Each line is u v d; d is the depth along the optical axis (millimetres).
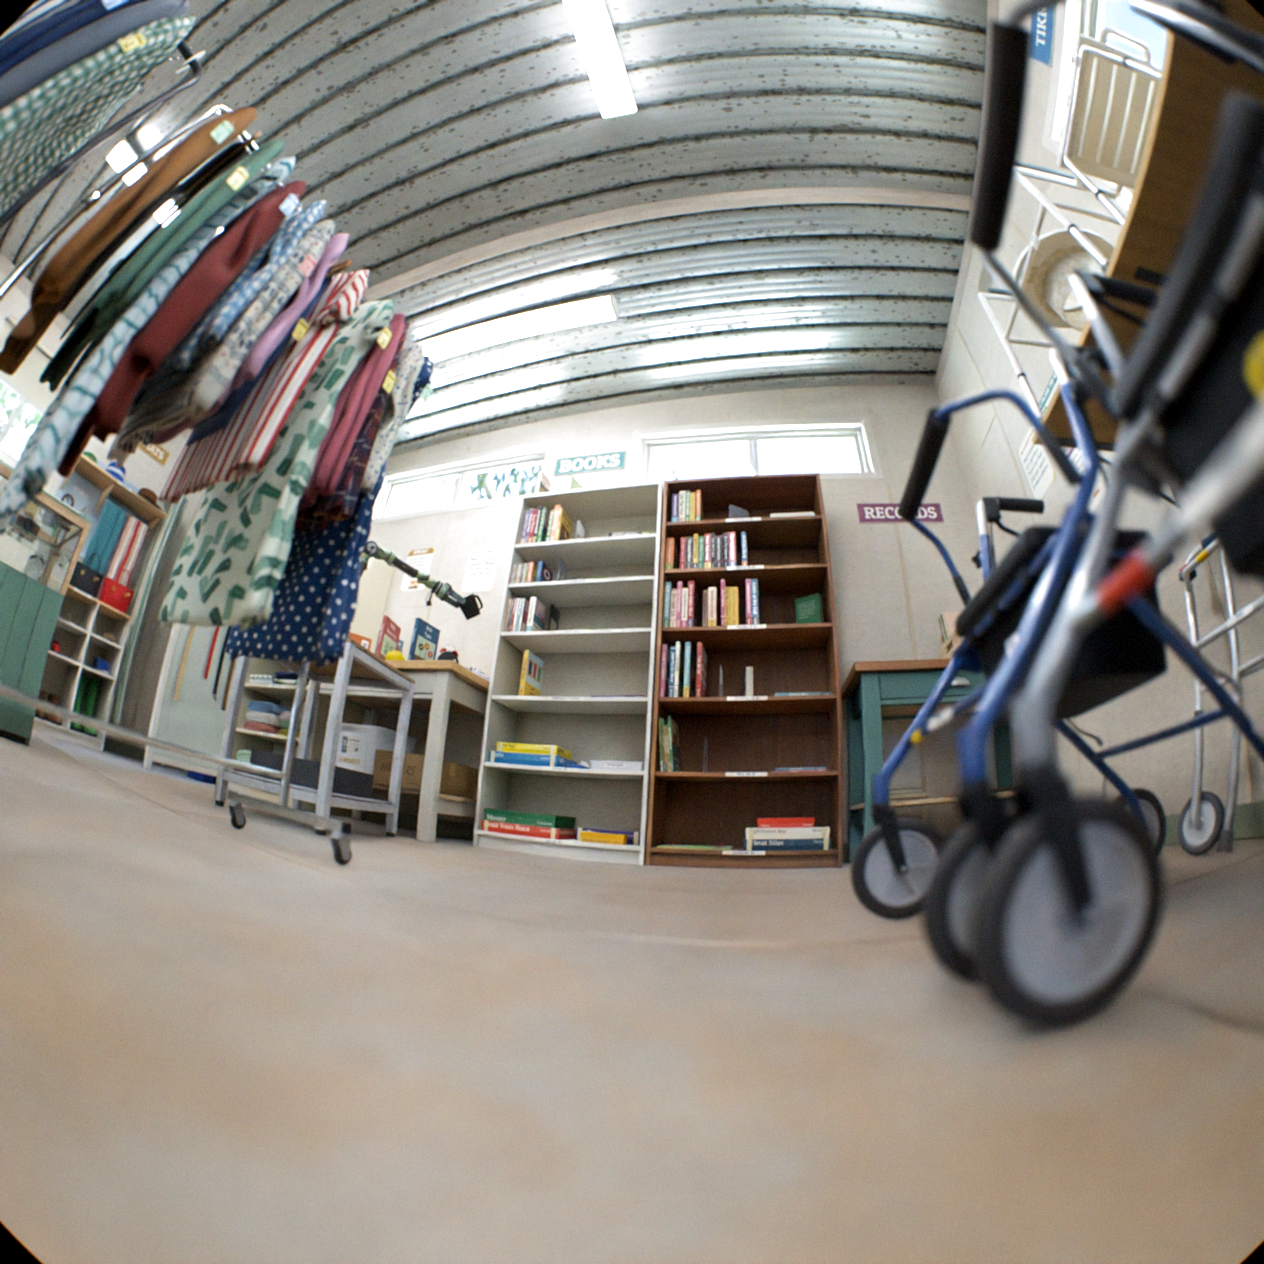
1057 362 580
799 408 3057
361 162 1586
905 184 1679
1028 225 1293
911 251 2038
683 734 2515
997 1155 122
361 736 2385
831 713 2309
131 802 894
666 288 2459
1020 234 1374
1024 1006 247
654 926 815
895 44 1007
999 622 791
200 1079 135
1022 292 439
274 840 1097
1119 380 316
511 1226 109
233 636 1142
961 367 2407
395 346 1162
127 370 516
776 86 1329
